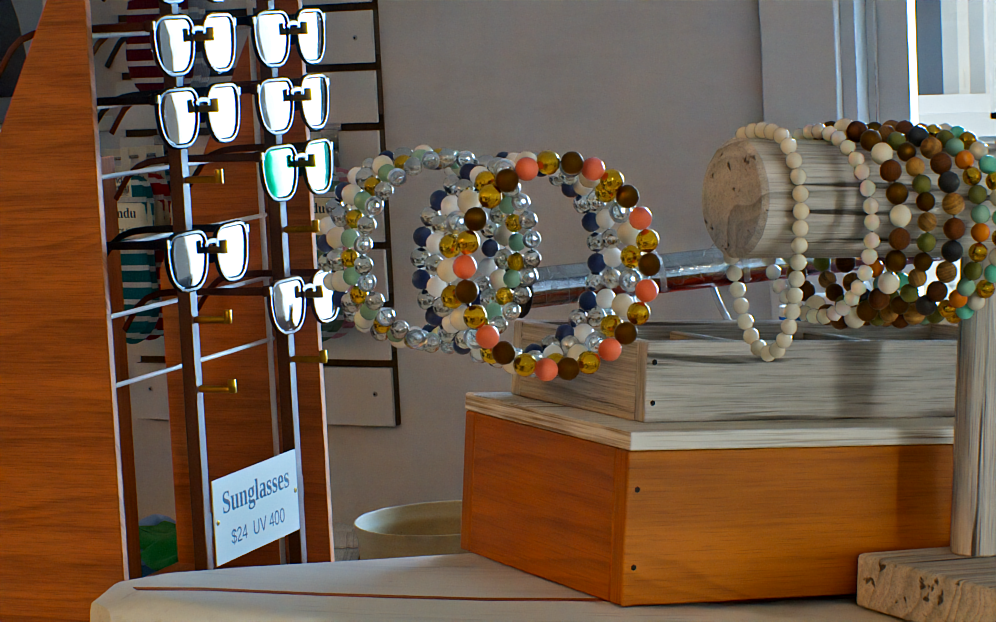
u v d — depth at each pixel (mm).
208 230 2143
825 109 3034
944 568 937
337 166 3332
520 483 997
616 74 3167
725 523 947
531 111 3224
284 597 871
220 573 910
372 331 947
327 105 2265
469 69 3256
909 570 939
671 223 3159
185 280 2029
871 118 3071
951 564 946
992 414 959
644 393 952
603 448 941
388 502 3386
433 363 3331
